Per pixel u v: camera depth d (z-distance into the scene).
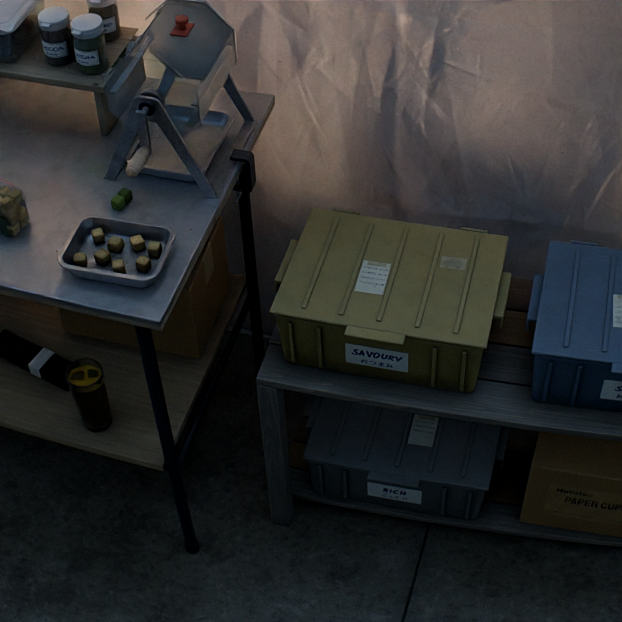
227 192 1.872
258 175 2.351
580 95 2.050
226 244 2.500
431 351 1.788
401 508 2.089
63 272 1.699
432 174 2.228
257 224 2.431
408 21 2.060
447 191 2.242
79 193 1.864
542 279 1.884
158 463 1.918
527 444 2.217
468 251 1.936
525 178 2.188
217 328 2.213
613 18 1.937
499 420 1.784
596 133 2.080
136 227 1.750
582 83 2.035
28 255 1.732
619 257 1.903
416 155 2.213
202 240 1.767
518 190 2.207
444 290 1.856
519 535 2.031
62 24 1.948
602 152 2.097
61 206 1.835
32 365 2.086
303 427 2.284
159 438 1.969
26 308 2.259
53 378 2.069
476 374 1.806
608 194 2.142
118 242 1.725
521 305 2.012
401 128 2.189
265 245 2.457
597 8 1.938
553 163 2.150
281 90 2.209
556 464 1.933
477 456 2.032
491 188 2.218
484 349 1.924
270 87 2.212
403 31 2.073
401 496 2.057
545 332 1.762
